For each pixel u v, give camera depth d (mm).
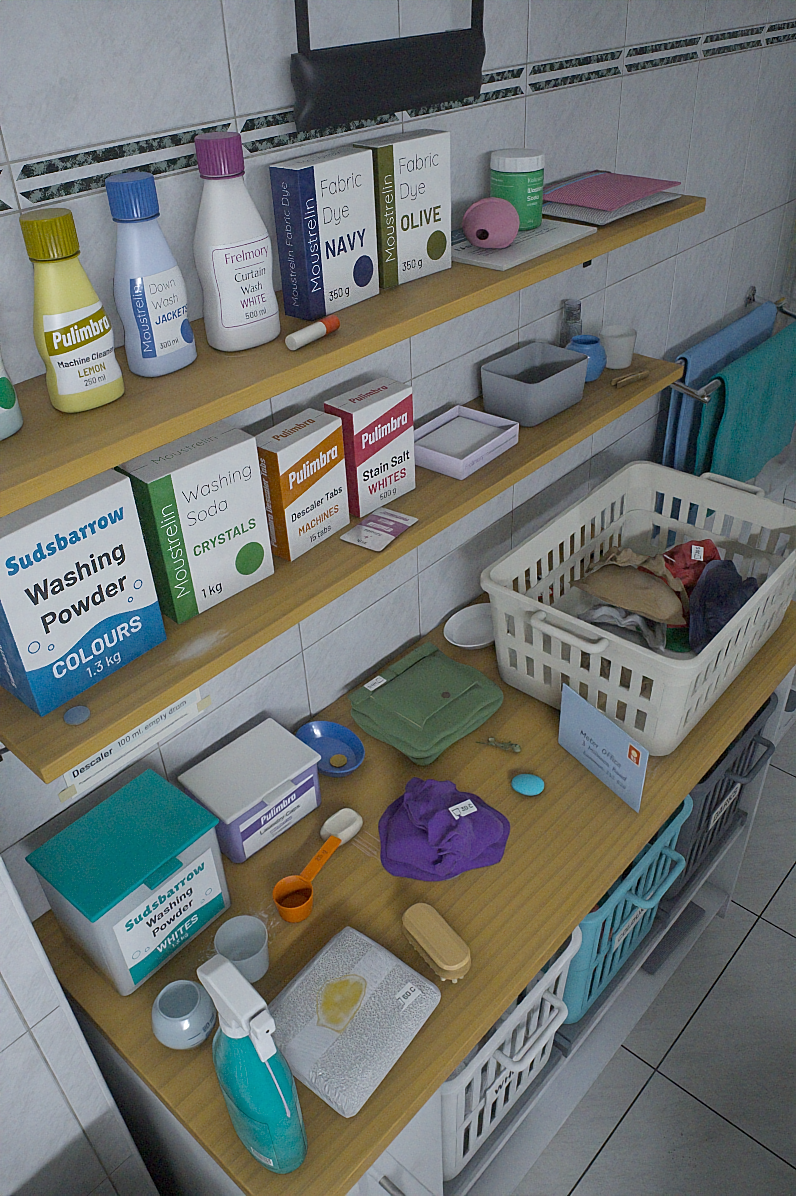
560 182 1315
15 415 762
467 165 1215
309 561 1066
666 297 1771
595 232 1203
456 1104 1176
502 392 1322
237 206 838
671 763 1301
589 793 1262
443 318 996
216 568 983
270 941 1094
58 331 754
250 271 866
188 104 886
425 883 1153
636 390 1420
